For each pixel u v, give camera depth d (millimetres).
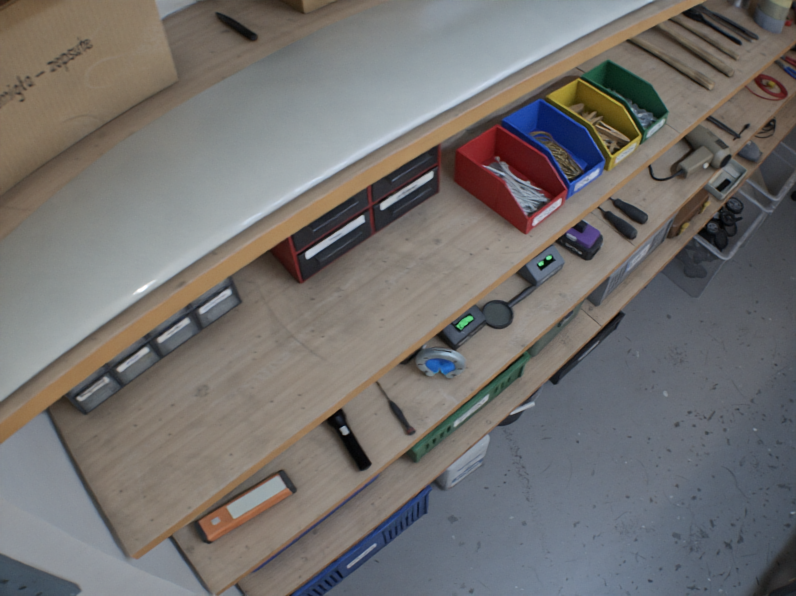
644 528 2015
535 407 2297
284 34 695
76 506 684
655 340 2443
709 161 1594
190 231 497
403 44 630
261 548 1088
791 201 2897
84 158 585
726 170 2145
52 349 443
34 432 715
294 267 923
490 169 1072
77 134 595
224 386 856
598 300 1791
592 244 1417
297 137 549
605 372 2369
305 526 1114
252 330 907
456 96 597
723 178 2125
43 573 581
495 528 2046
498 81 630
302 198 538
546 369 1708
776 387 2297
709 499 2056
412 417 1236
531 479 2141
